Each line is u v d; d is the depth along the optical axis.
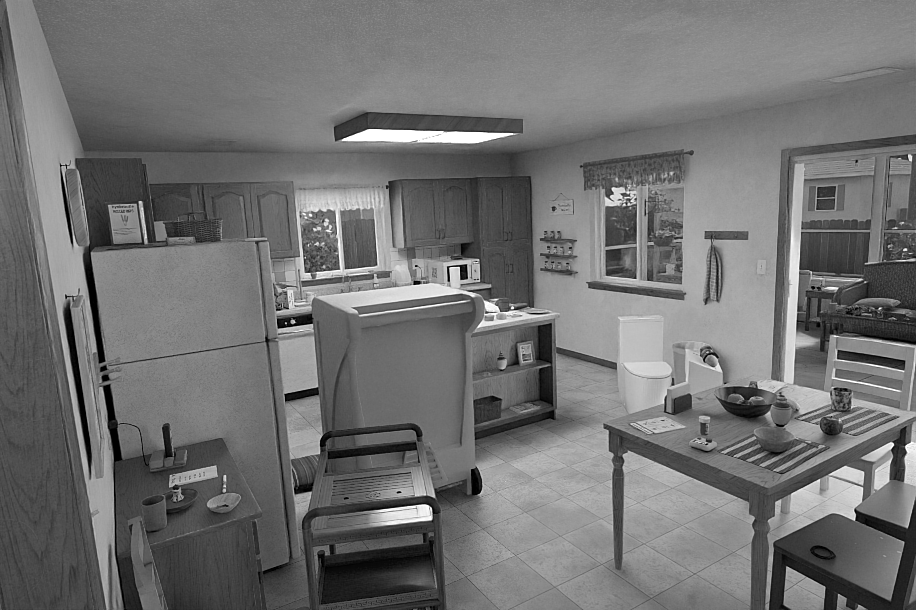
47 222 1.203
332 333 3.150
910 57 2.955
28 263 0.919
